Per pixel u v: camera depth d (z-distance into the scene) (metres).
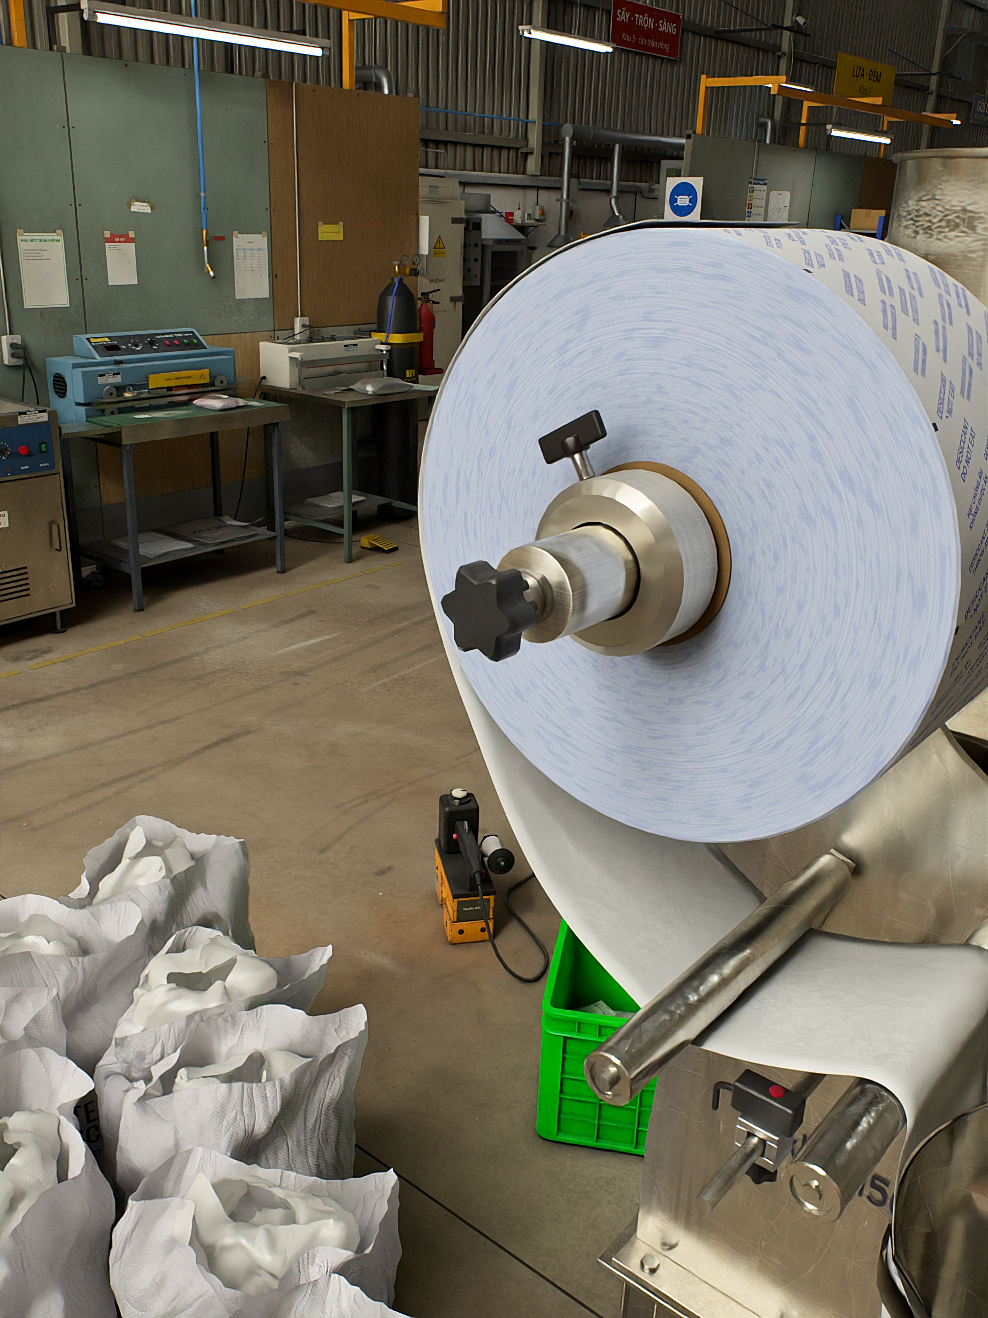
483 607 0.479
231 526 5.601
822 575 0.522
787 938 0.703
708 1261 0.961
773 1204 0.901
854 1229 0.858
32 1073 1.579
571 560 0.503
